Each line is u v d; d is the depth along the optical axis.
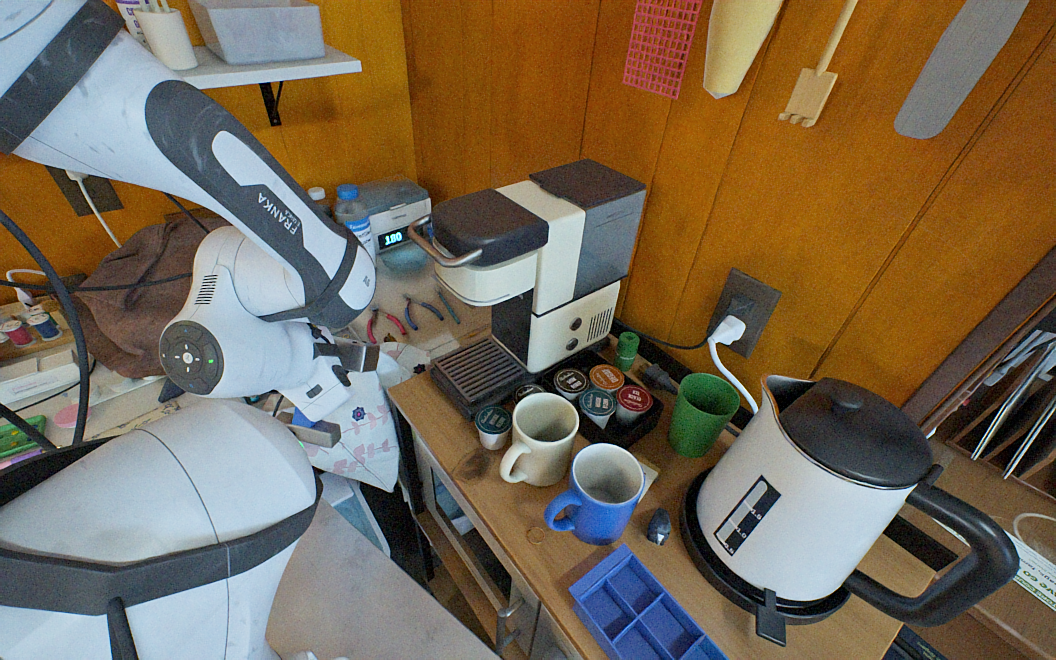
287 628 0.511
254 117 0.983
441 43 0.968
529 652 0.751
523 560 0.537
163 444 0.227
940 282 0.465
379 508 1.430
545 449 0.549
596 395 0.665
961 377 0.477
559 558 0.540
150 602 0.198
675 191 0.660
